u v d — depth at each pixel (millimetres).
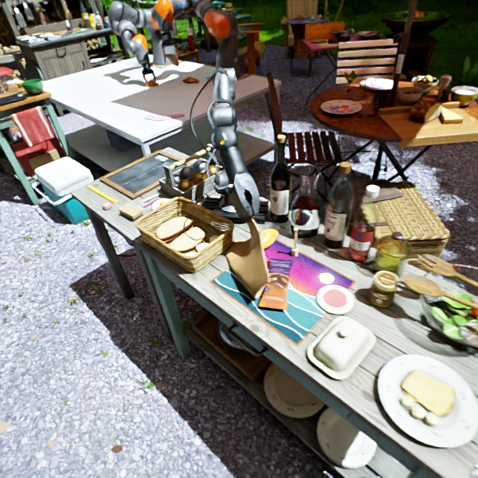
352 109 2106
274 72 5464
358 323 828
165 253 1111
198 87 2667
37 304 2027
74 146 3199
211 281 1039
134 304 1991
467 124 1815
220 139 996
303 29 4742
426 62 3541
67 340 1821
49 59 4163
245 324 912
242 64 2775
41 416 1521
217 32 2509
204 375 1619
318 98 2322
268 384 1314
